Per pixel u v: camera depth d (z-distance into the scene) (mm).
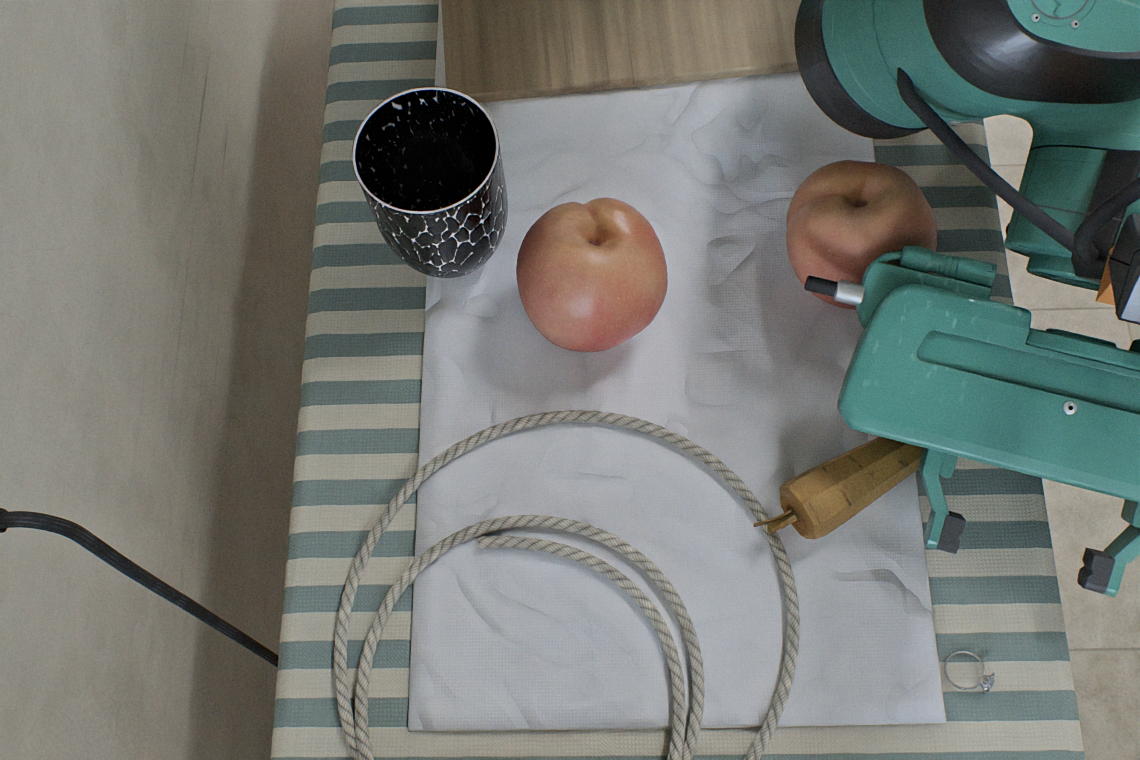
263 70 920
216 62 808
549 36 693
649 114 680
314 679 573
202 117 778
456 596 582
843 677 559
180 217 734
